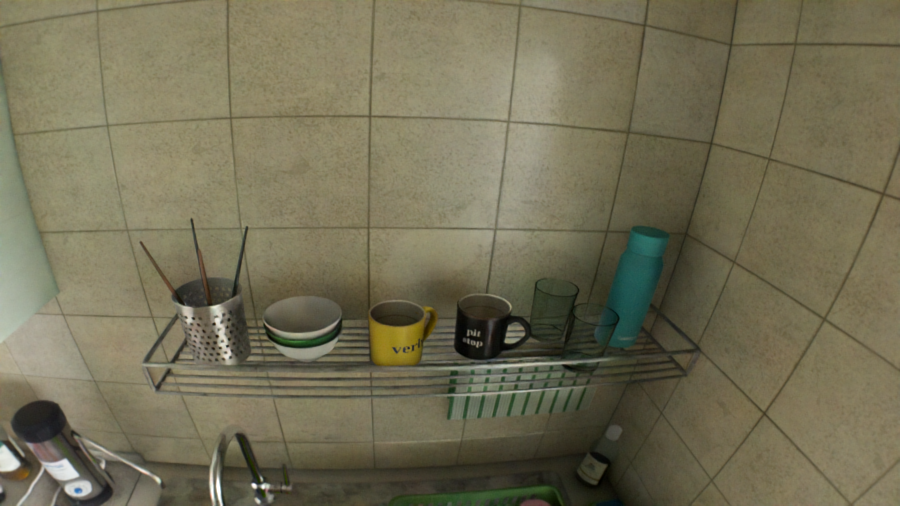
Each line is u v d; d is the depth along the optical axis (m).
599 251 0.769
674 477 0.747
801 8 0.442
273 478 0.959
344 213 0.687
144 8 0.492
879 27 0.340
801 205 0.505
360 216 0.692
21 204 0.583
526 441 1.026
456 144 0.649
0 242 0.538
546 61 0.596
